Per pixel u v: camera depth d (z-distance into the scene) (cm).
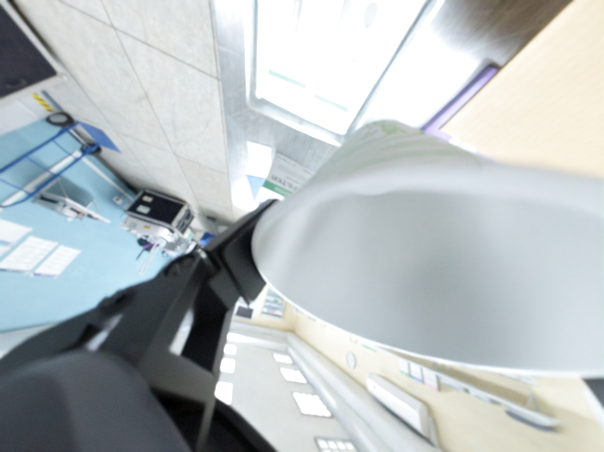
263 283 6.3
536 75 10.4
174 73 108.6
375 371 283.9
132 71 113.5
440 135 30.9
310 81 29.2
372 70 26.0
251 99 32.3
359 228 10.5
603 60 9.5
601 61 9.5
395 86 27.3
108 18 91.2
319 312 7.3
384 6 20.5
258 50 27.1
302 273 7.7
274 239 5.7
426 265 6.8
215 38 88.5
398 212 9.8
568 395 127.1
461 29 21.0
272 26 24.2
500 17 19.6
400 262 7.8
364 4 19.9
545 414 132.8
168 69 107.3
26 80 103.8
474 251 5.3
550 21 8.9
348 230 10.4
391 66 24.0
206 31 86.9
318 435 210.6
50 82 113.4
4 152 144.8
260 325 655.0
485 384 166.8
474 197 5.2
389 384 244.1
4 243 163.1
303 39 23.5
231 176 59.5
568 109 11.3
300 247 7.9
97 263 270.0
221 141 150.7
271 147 44.1
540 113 11.7
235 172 56.9
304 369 386.6
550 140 12.8
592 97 10.7
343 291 7.9
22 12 97.8
